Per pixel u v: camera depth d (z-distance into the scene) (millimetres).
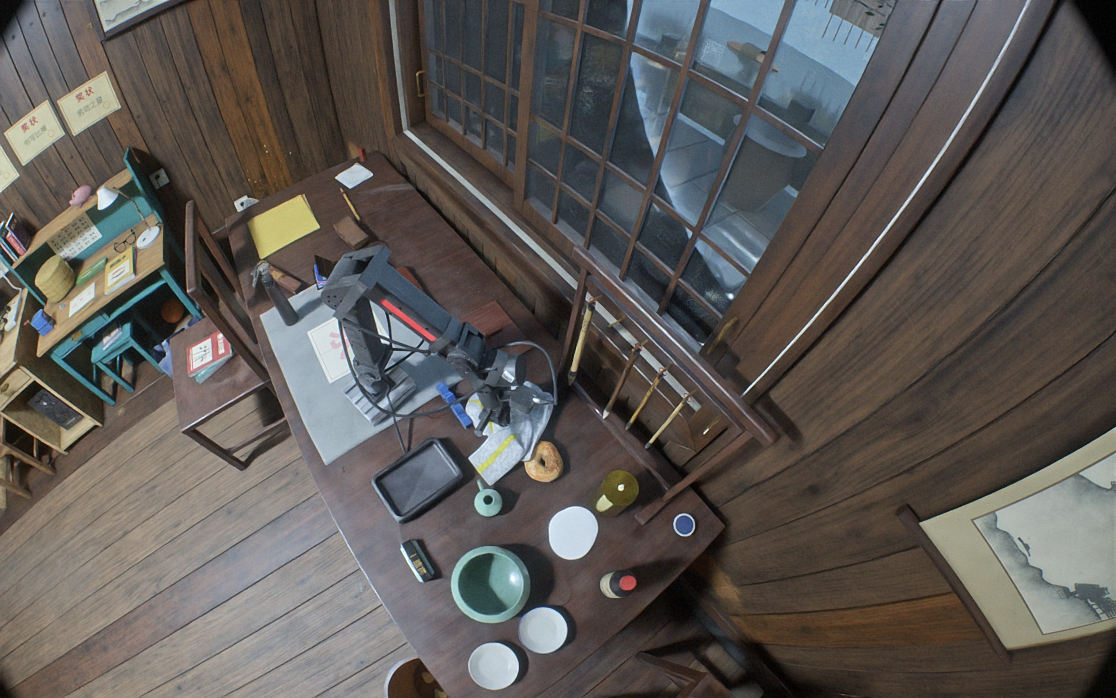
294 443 1656
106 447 1448
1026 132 181
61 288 1168
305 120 1903
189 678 1010
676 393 879
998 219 246
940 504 425
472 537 839
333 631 1270
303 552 1416
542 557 830
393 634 1304
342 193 1395
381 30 1015
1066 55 107
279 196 1390
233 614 1215
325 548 1441
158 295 1899
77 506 1240
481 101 1037
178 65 1177
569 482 926
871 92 323
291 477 1574
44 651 762
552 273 1030
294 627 1247
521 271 1123
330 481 863
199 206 1778
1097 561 182
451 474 894
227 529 1399
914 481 457
